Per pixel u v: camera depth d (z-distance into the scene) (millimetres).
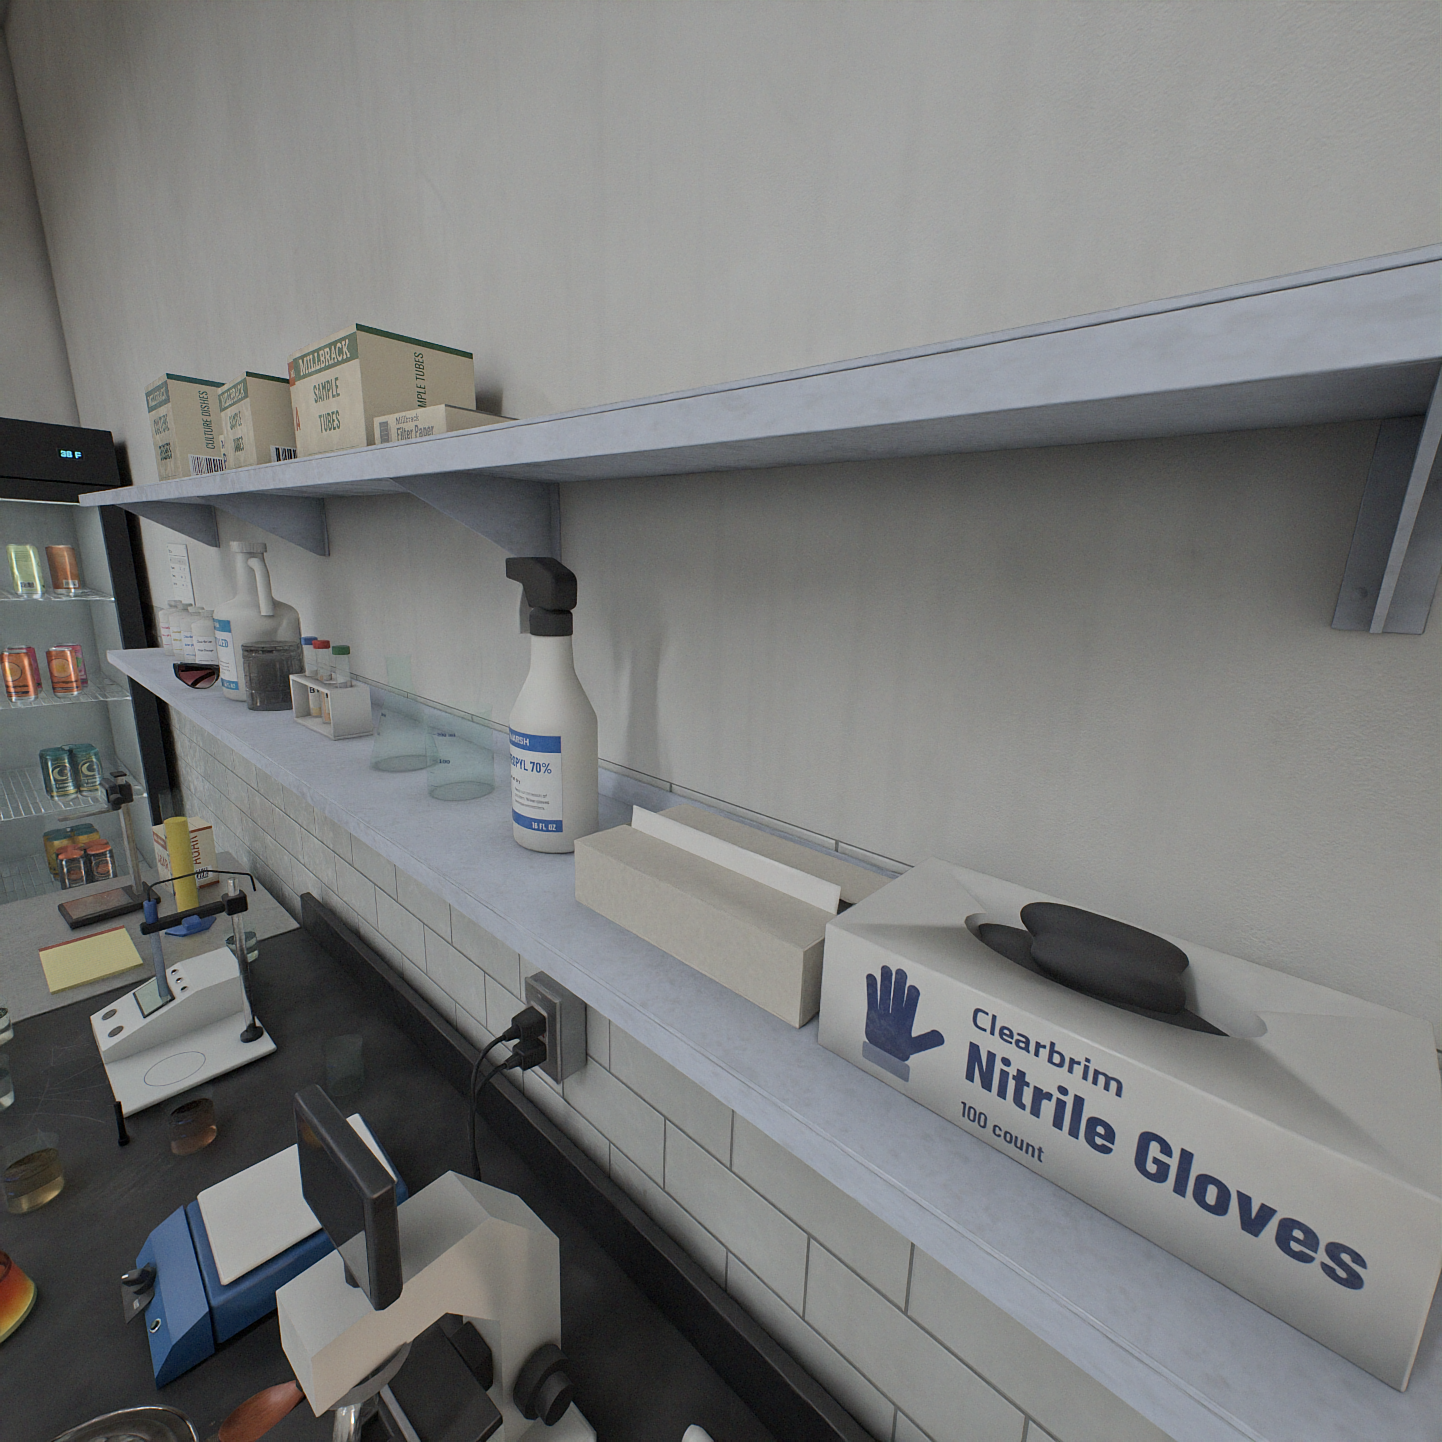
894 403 255
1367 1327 242
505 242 754
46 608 2596
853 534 522
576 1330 764
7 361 2485
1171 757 405
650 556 675
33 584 2151
